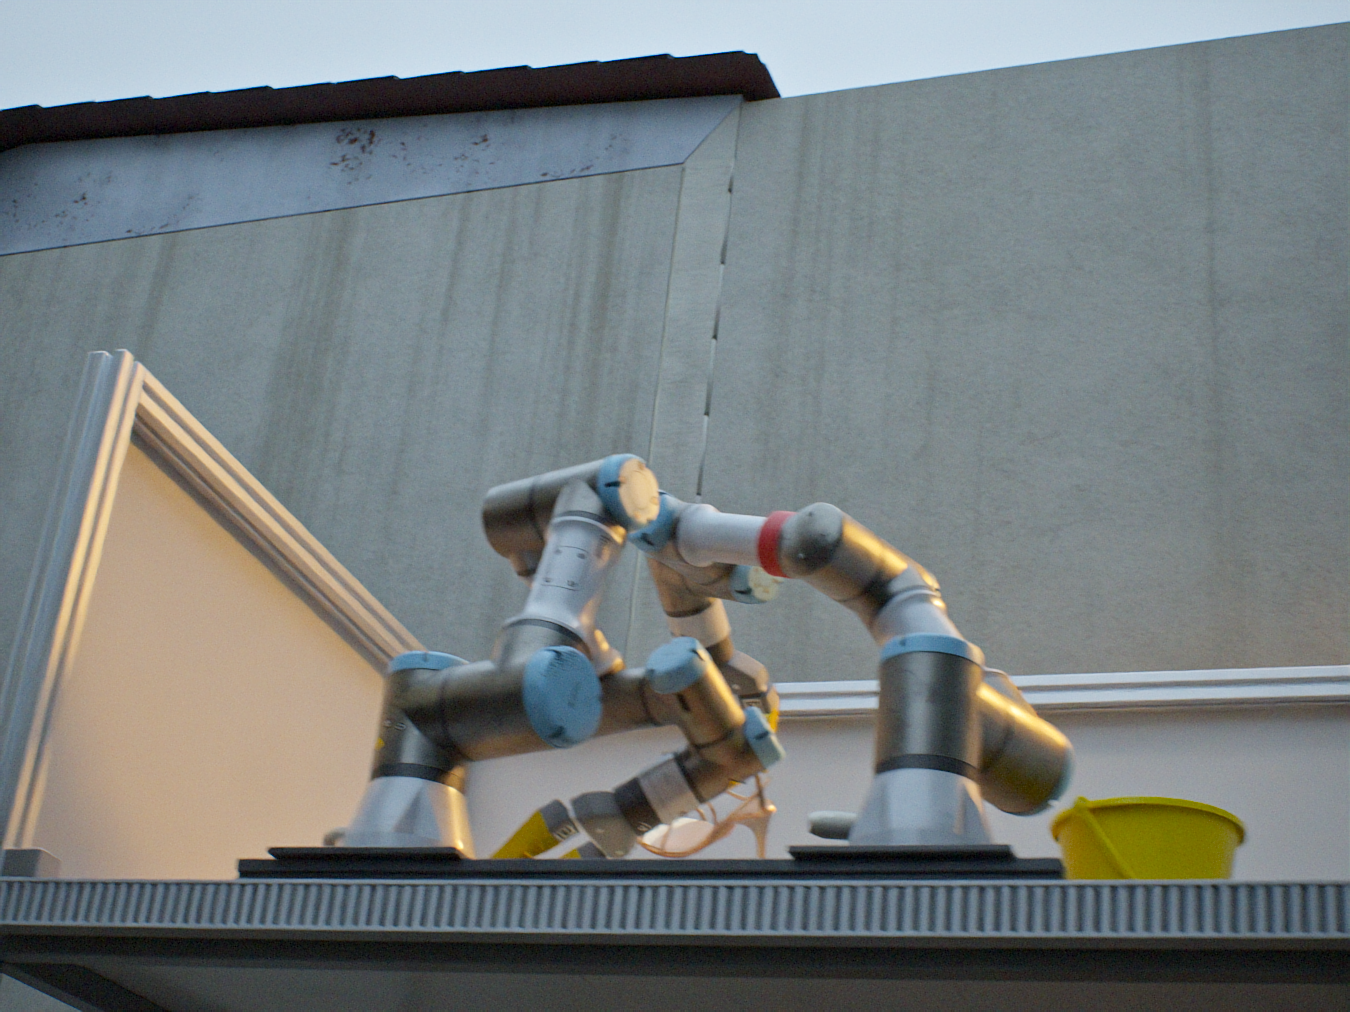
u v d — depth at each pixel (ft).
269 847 6.082
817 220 11.884
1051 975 5.292
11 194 14.324
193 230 13.559
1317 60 11.241
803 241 11.850
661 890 5.544
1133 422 10.621
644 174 12.476
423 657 6.411
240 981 6.685
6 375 13.536
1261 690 8.558
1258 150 11.107
